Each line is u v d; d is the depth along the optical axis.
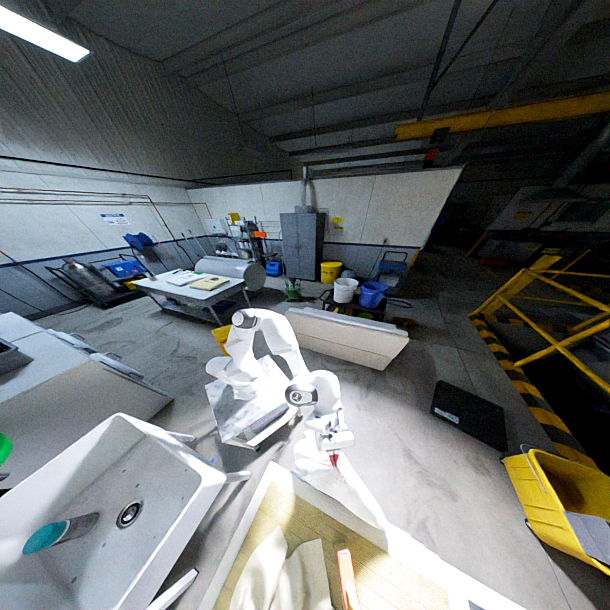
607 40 2.542
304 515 0.479
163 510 0.672
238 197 3.621
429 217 2.655
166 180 3.613
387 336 1.357
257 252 4.394
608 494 0.838
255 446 1.112
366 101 3.874
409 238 2.961
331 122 4.735
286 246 3.507
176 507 0.679
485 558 0.814
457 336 2.214
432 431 1.278
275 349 0.572
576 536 0.695
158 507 0.679
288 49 2.679
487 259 4.833
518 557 0.815
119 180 3.004
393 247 3.162
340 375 1.718
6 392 0.761
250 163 5.347
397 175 2.455
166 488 0.726
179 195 3.902
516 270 4.469
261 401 0.875
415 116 4.276
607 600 0.724
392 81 3.288
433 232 7.850
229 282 2.341
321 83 3.408
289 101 3.996
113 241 3.178
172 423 1.348
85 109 2.497
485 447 1.189
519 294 3.249
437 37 2.524
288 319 1.732
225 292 2.167
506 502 0.967
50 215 2.511
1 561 0.530
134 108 2.919
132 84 2.818
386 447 1.196
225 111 4.226
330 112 4.269
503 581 0.763
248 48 2.782
